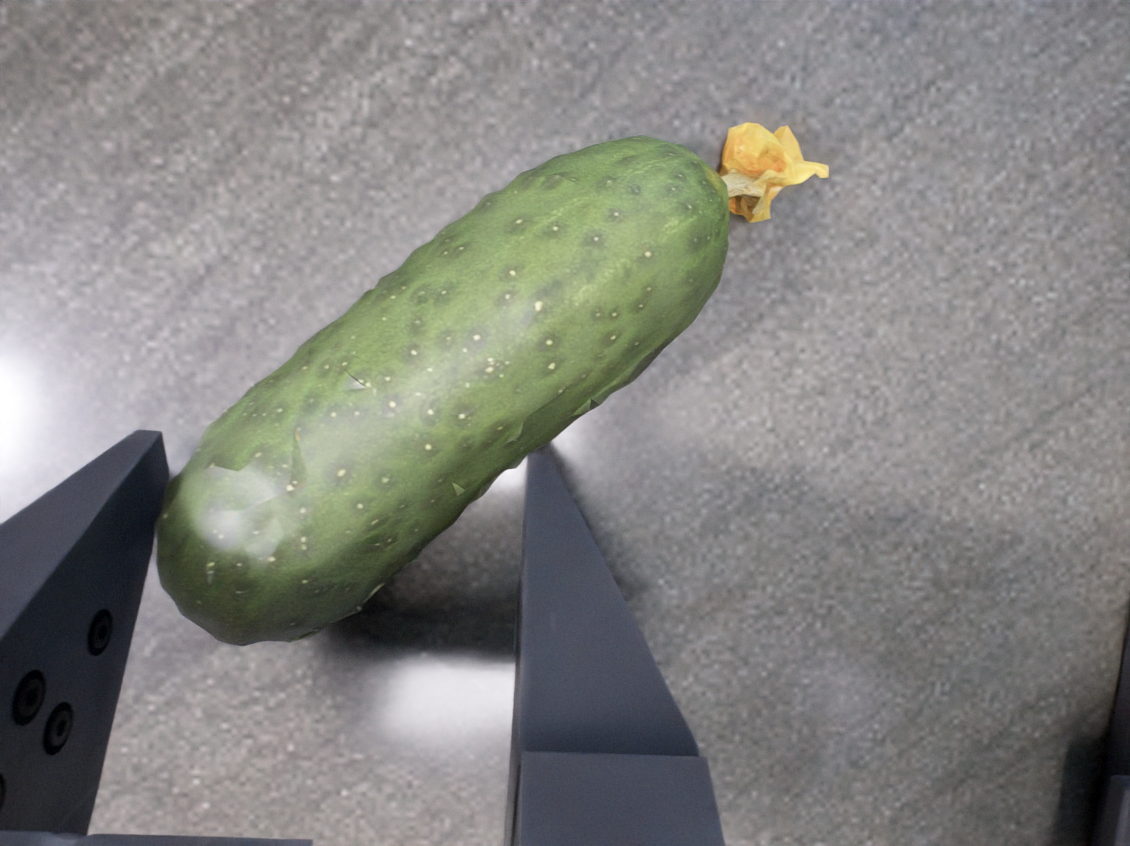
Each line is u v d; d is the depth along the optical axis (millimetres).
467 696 200
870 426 197
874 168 190
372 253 185
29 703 121
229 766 198
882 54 186
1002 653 207
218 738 197
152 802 198
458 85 182
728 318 192
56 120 178
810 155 188
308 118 181
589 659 121
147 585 192
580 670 119
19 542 131
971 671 207
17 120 177
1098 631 208
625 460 195
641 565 198
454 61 181
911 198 191
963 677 207
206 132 180
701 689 203
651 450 195
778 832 209
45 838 84
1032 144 191
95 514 139
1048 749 211
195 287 184
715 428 195
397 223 185
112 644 147
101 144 179
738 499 198
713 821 97
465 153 184
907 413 197
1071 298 196
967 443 199
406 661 198
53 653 128
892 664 205
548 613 129
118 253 182
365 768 200
